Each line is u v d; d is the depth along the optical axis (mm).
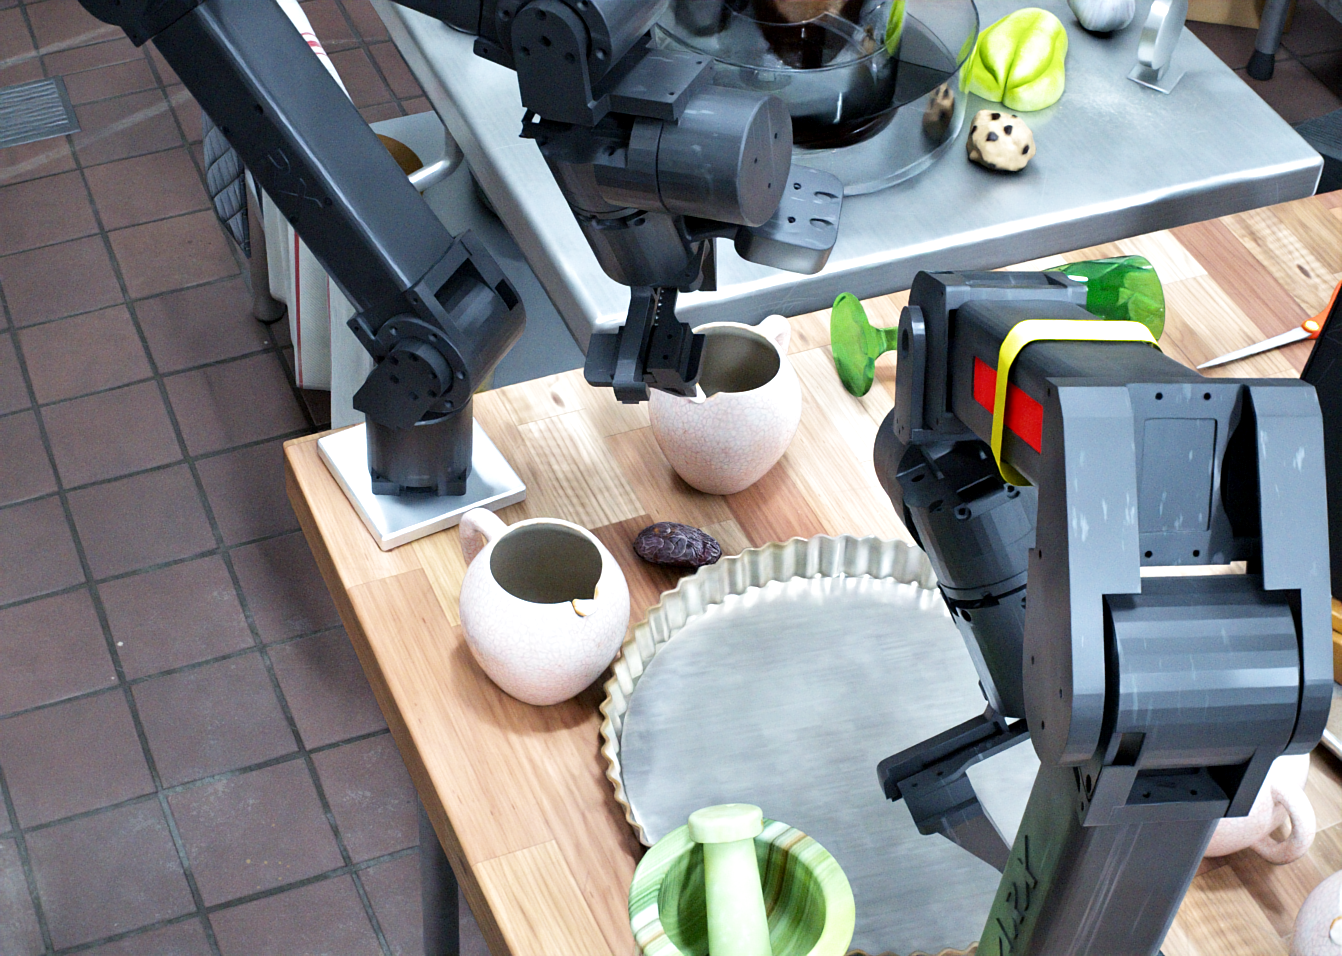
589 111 959
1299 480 634
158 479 2507
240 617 2360
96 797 2169
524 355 2328
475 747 1098
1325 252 1449
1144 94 1593
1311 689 629
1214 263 1430
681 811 1074
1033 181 1500
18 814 2145
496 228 2486
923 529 886
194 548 2430
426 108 3081
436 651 1143
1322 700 631
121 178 2924
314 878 2119
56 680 2277
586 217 1034
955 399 832
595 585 1133
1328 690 630
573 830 1064
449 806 1070
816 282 1415
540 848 1055
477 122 1510
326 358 1941
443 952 1715
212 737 2236
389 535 1186
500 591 1062
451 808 1069
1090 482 628
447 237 1132
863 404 1304
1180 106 1585
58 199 2884
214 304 2740
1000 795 1092
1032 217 1469
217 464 2532
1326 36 3406
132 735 2231
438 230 1128
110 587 2380
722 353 1250
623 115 993
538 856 1051
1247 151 1549
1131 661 622
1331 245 1455
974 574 879
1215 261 1431
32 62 3124
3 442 2536
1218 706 625
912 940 1025
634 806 1075
